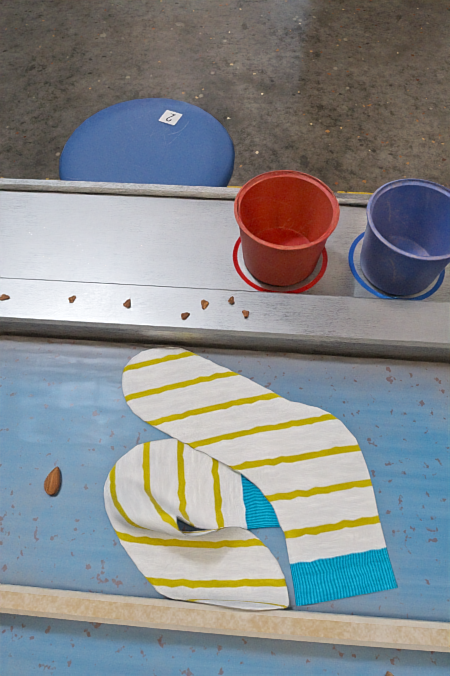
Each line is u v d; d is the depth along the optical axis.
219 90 1.957
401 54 2.065
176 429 0.367
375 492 0.346
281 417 0.371
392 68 2.016
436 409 0.375
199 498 0.343
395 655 0.297
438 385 0.385
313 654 0.299
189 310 0.392
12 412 0.378
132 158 0.877
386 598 0.313
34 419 0.375
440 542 0.329
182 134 0.904
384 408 0.376
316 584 0.316
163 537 0.329
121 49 2.107
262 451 0.355
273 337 0.383
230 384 0.385
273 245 0.390
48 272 0.466
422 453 0.359
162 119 0.922
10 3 2.315
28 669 0.296
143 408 0.376
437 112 1.876
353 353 0.397
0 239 0.486
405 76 1.989
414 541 0.329
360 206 0.501
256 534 0.333
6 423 0.374
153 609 0.284
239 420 0.370
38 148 1.805
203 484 0.348
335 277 0.458
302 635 0.277
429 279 0.422
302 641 0.302
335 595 0.312
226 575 0.319
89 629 0.307
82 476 0.354
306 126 1.843
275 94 1.940
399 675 0.292
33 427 0.372
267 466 0.350
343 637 0.276
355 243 0.477
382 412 0.374
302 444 0.360
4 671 0.296
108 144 0.894
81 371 0.395
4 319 0.393
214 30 2.169
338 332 0.381
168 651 0.300
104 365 0.397
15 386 0.389
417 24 2.177
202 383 0.386
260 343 0.393
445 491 0.345
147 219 0.496
